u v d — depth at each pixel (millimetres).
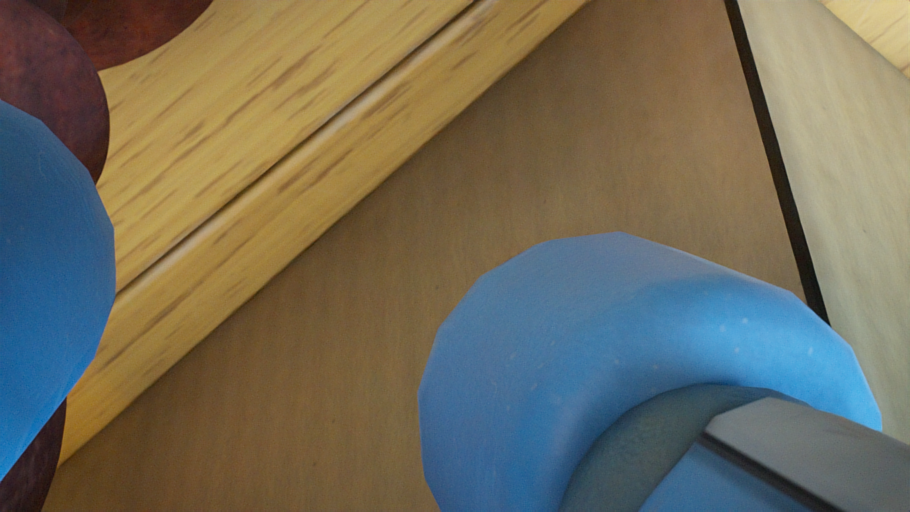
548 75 332
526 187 313
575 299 113
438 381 121
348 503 295
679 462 96
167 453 356
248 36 340
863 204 279
